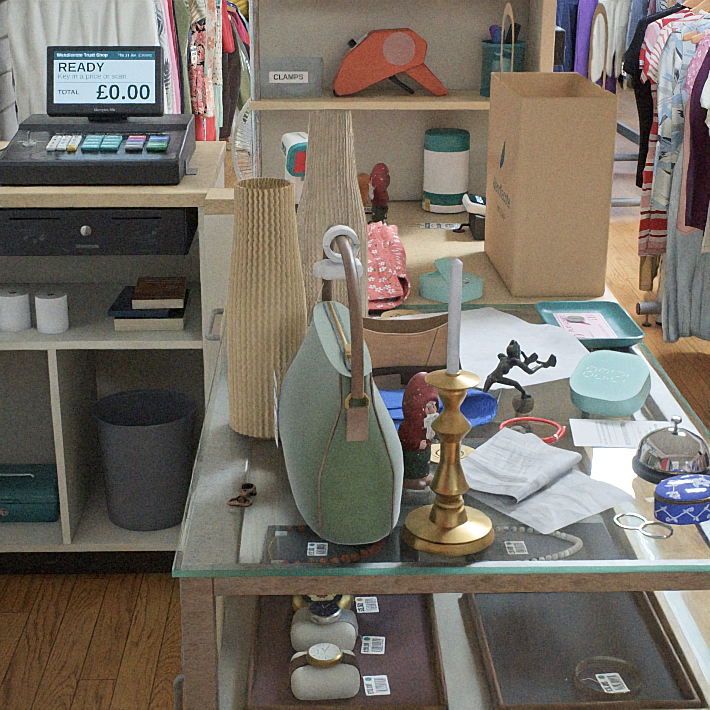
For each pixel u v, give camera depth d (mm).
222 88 6022
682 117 4053
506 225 1998
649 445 1342
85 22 3365
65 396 2869
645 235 4375
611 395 1501
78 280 3177
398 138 2531
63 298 2802
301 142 2247
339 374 1174
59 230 2662
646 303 4728
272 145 2529
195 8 4159
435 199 2463
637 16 5765
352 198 1744
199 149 3085
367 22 2455
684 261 4090
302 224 1749
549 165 1892
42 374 3257
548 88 2130
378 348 1598
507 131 1976
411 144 2535
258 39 2315
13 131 3869
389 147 2536
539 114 1866
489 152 2142
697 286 4123
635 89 4332
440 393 1176
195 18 4168
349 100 2361
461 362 1617
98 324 2870
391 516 1213
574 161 1892
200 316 2927
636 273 5420
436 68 2487
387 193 2344
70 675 2622
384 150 2538
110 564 3005
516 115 1901
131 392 3078
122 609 2864
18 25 3372
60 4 3352
